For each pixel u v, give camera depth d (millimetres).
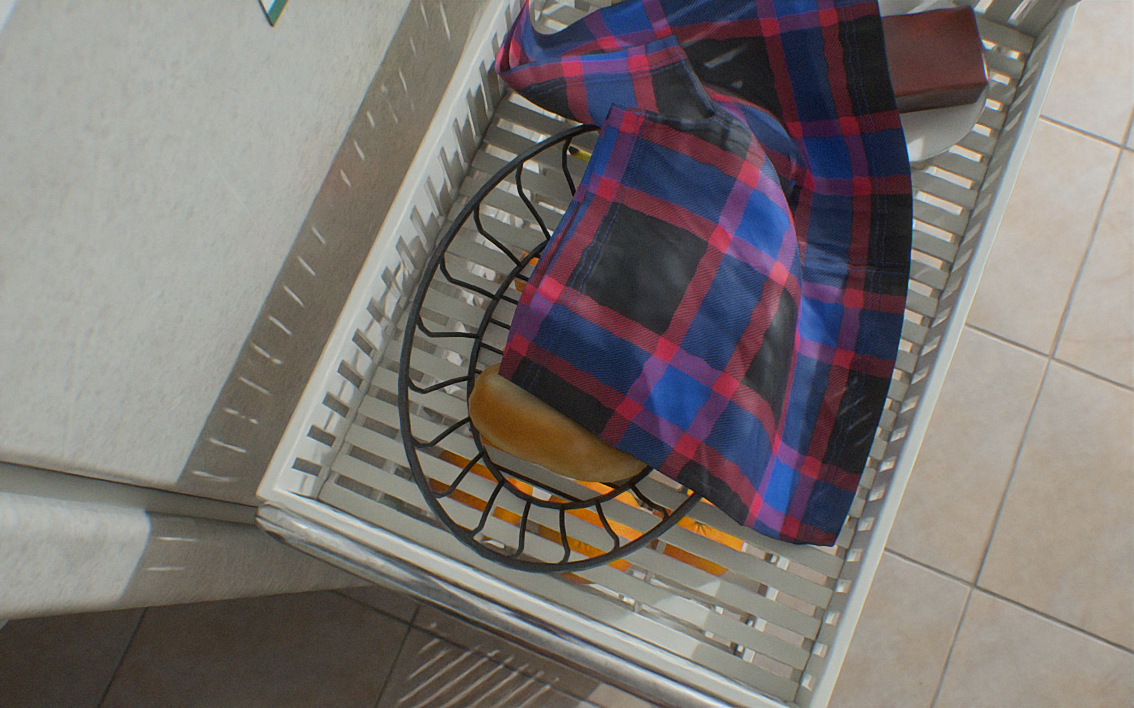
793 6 601
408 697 1305
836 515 570
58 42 314
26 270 343
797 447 569
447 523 509
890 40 585
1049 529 1338
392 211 518
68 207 351
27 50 303
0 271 331
